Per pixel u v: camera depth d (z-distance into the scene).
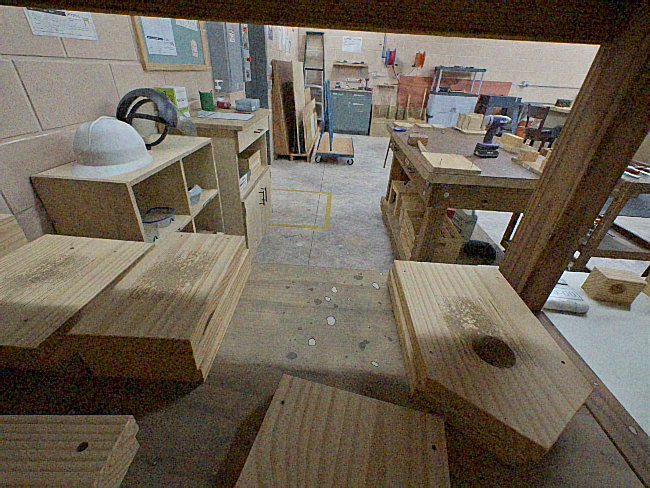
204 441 0.231
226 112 1.872
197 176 1.593
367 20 0.272
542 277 0.359
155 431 0.235
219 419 0.245
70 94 1.030
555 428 0.217
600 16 0.264
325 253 2.319
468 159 1.661
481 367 0.259
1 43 0.816
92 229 0.996
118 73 1.244
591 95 0.294
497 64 6.248
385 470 0.204
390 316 0.360
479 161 1.635
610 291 0.544
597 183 0.297
